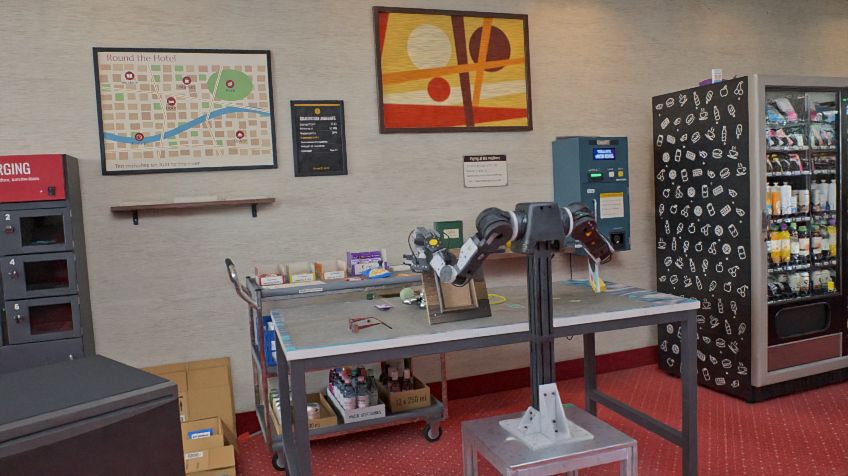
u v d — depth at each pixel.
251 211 3.420
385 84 3.627
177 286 3.309
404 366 3.521
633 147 4.263
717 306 3.660
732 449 2.953
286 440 2.792
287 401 2.807
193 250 3.328
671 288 4.013
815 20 4.801
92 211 3.149
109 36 3.132
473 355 3.930
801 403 3.484
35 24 3.014
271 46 3.409
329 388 3.449
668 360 4.085
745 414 3.378
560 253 4.103
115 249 3.196
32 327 2.990
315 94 3.506
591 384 3.268
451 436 3.314
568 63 4.053
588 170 3.796
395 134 3.678
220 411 3.336
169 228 3.281
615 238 3.974
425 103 3.717
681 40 4.358
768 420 3.274
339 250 3.601
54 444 1.388
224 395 3.359
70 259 2.818
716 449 2.965
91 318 3.142
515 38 3.897
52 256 2.792
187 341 3.341
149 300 3.265
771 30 4.646
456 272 2.055
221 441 2.922
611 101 4.182
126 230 3.209
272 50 3.412
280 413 2.836
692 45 4.393
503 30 3.866
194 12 3.264
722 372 3.657
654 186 4.093
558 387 4.022
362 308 2.731
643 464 2.857
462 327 2.257
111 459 1.482
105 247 3.179
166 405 1.584
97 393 1.549
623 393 3.837
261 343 2.872
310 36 3.478
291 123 3.457
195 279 3.339
